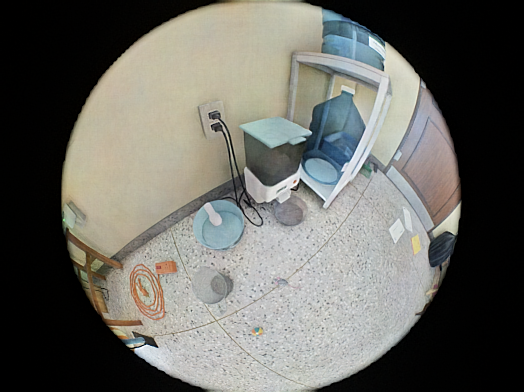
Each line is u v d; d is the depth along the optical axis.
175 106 0.234
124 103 0.111
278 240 0.504
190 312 0.303
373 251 0.435
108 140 0.132
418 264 0.275
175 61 0.126
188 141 0.342
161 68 0.118
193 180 0.460
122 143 0.179
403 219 0.515
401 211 0.555
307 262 0.446
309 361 0.150
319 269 0.425
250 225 0.543
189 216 0.559
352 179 0.680
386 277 0.332
